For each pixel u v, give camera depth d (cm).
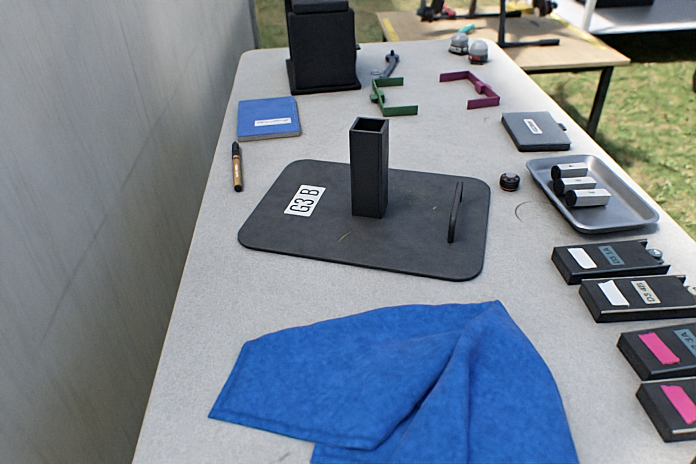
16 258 53.5
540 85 292.6
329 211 67.2
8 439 50.1
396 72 108.8
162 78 110.2
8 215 52.7
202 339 51.0
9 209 53.0
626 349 47.2
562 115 89.7
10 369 51.2
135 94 93.1
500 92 98.6
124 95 87.6
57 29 66.2
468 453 39.9
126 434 77.9
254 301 55.0
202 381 46.9
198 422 43.6
